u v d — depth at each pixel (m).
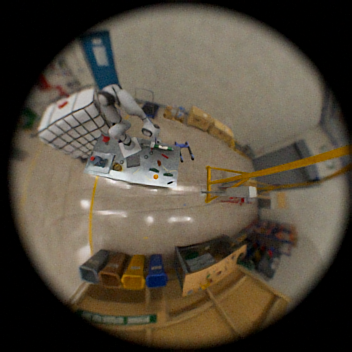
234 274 0.877
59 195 0.634
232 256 1.004
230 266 0.936
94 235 0.864
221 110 2.141
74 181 0.900
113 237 1.038
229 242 1.872
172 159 1.021
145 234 1.321
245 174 1.072
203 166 2.286
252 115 1.882
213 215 2.039
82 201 0.923
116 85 0.220
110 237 1.010
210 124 2.312
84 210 0.903
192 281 0.642
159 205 1.591
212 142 2.767
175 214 1.669
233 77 0.973
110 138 0.750
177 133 2.224
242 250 1.149
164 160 0.976
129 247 1.105
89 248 0.705
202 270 0.750
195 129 2.589
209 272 0.771
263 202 3.173
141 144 0.878
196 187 2.031
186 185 1.937
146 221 1.406
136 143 0.867
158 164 0.912
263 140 2.837
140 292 0.493
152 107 1.938
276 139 2.367
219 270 0.836
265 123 1.925
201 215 1.900
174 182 0.960
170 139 2.077
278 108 1.116
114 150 0.752
